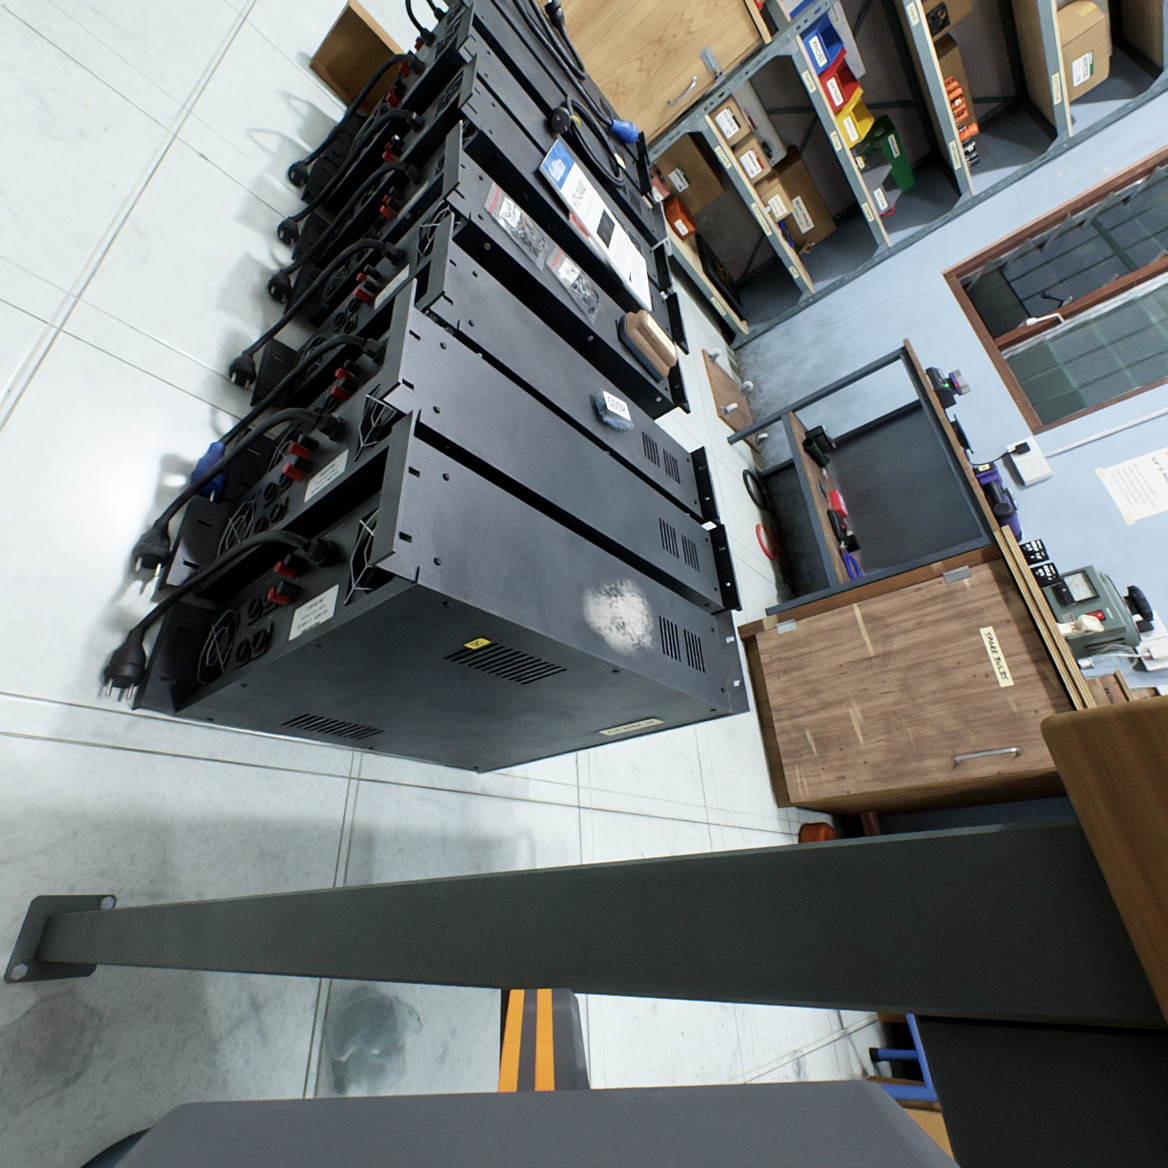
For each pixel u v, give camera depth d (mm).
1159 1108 113
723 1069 1222
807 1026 1517
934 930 138
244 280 1032
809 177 3037
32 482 695
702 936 171
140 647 694
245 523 768
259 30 1311
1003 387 2502
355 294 859
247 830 731
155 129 1006
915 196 3149
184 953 369
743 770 1758
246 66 1236
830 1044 1569
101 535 728
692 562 838
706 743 1652
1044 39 2326
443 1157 67
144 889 638
